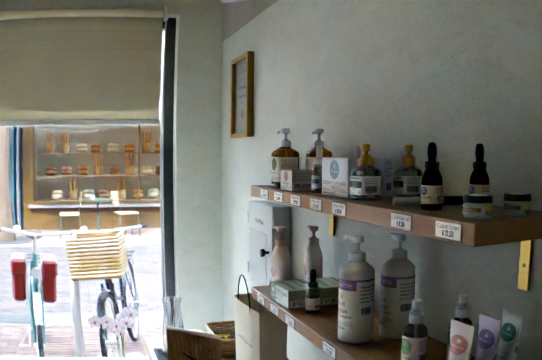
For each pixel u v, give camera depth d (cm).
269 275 183.2
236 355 170.1
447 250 105.3
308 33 168.4
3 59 227.4
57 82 237.6
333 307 134.2
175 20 265.7
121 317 241.5
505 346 79.6
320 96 160.8
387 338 109.3
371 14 131.8
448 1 102.6
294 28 179.1
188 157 262.6
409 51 116.9
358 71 139.0
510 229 69.8
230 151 253.1
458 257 101.9
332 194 115.8
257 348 152.5
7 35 227.5
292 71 181.2
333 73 152.5
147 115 253.2
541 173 81.3
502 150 90.3
